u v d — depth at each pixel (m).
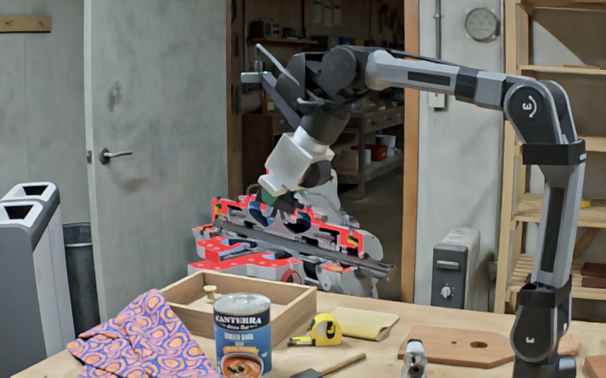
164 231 2.993
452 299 2.576
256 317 0.942
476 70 0.782
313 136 0.935
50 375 0.936
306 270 2.571
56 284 2.300
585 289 2.349
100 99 2.534
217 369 0.980
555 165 0.714
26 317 1.864
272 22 5.534
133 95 2.717
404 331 1.144
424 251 3.086
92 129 2.510
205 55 3.166
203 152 3.229
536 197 2.709
